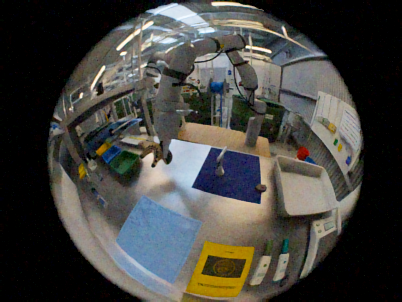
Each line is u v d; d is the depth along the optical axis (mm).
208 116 2637
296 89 1764
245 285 74
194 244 213
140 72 748
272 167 432
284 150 1965
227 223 263
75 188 227
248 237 218
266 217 259
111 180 371
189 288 77
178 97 239
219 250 188
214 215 287
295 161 369
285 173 390
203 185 377
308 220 187
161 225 252
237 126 2350
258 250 175
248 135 638
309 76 853
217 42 162
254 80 355
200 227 256
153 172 428
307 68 743
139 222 246
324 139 852
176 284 88
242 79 381
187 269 143
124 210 268
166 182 388
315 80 696
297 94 1807
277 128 1981
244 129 2213
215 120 3026
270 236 202
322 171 302
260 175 400
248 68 311
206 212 296
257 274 95
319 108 864
